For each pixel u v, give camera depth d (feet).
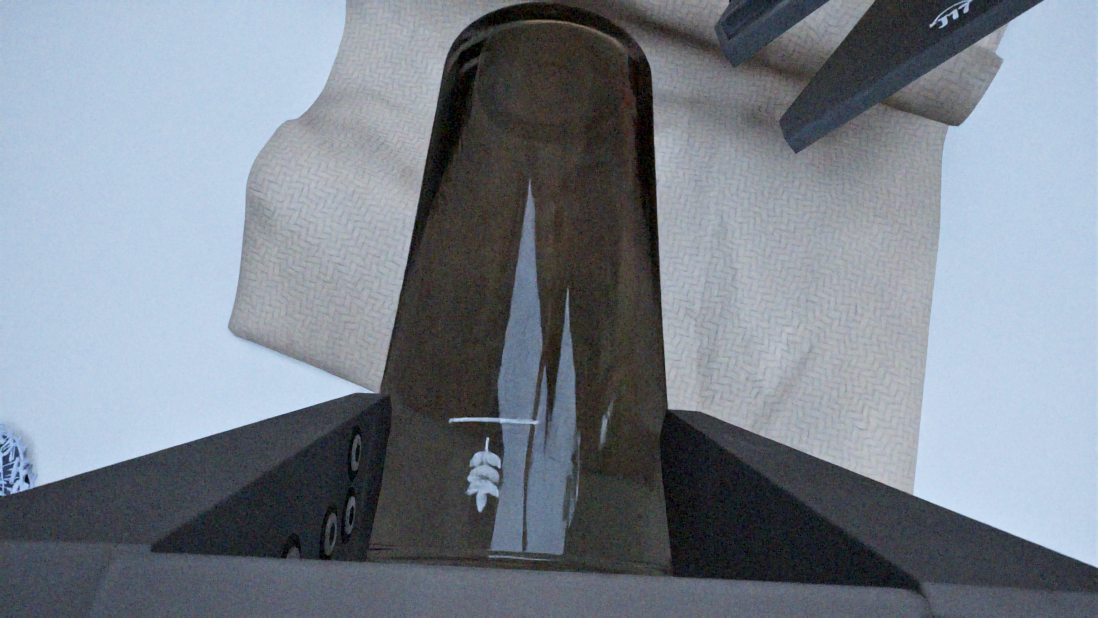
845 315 0.944
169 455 0.270
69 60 1.165
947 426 0.924
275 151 0.929
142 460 0.260
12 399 0.987
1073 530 0.879
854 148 1.038
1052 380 0.938
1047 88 1.075
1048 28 1.108
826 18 0.850
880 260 0.970
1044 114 1.061
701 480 0.388
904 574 0.185
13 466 0.940
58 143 1.115
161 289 1.030
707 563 0.367
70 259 1.051
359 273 0.916
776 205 0.987
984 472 0.905
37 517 0.190
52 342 1.011
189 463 0.258
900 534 0.220
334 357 0.951
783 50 0.893
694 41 1.038
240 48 1.159
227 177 1.084
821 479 0.294
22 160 1.108
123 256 1.049
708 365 0.938
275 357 0.991
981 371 0.945
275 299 0.945
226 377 0.985
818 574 0.236
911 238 0.983
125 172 1.094
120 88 1.143
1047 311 0.967
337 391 0.972
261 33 1.166
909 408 0.915
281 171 0.917
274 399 0.972
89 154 1.107
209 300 1.022
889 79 0.517
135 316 1.019
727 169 1.008
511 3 1.094
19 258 1.055
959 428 0.923
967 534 0.226
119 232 1.062
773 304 0.948
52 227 1.069
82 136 1.118
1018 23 1.113
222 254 1.044
